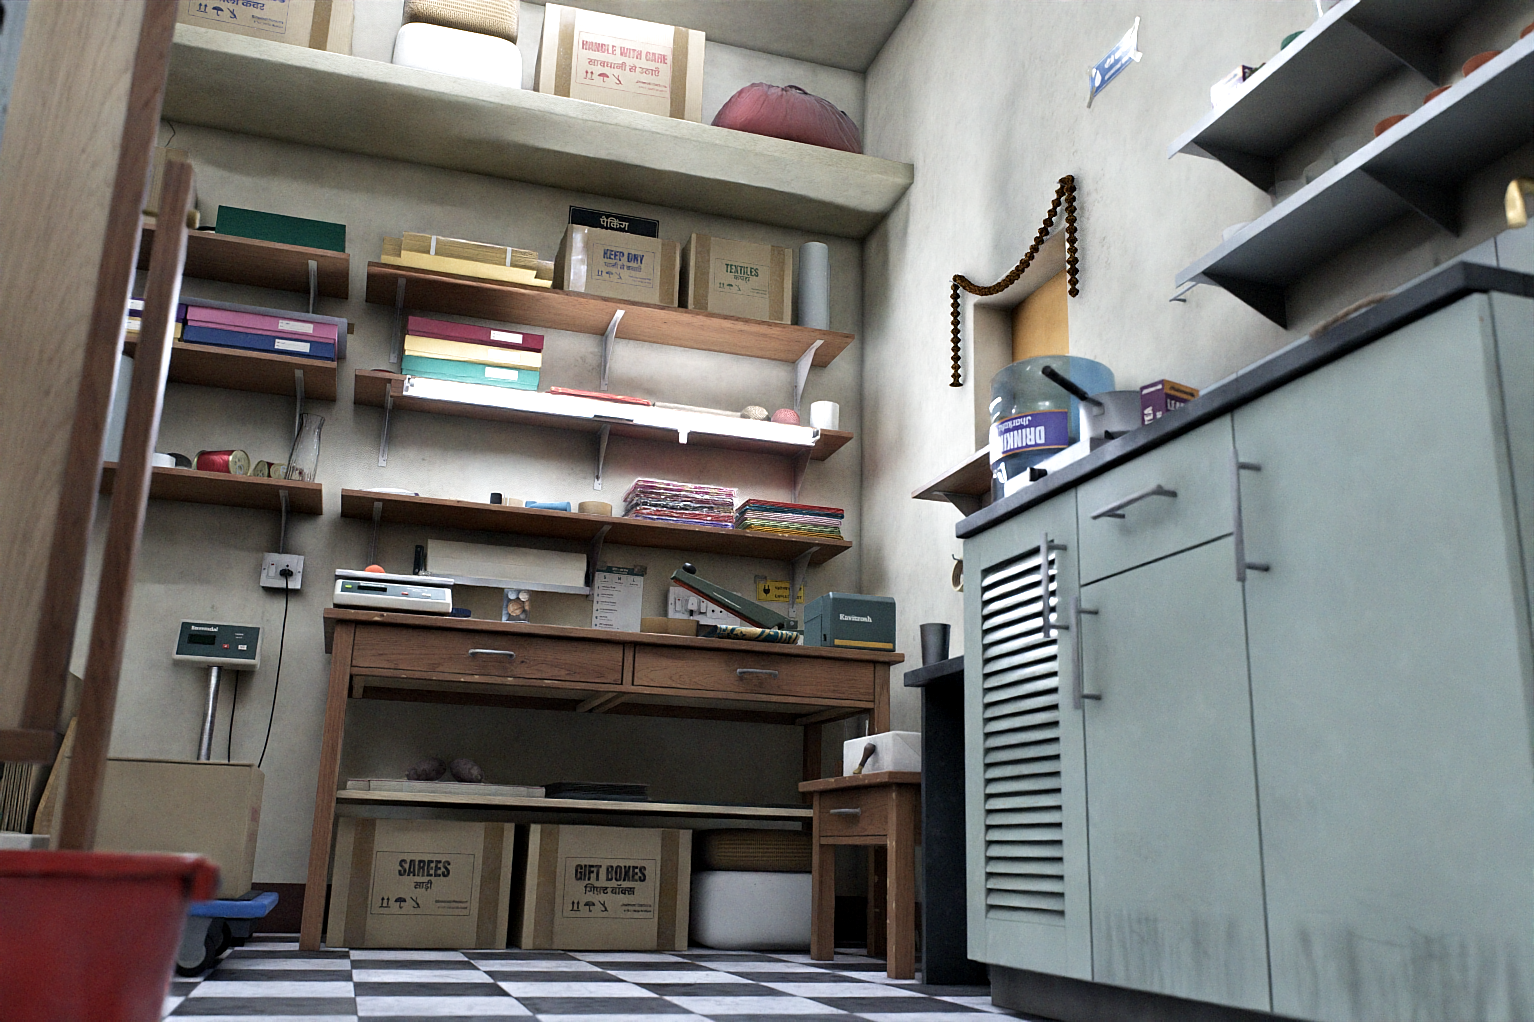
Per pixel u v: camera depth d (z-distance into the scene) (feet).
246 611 12.152
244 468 11.764
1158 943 5.736
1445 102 5.886
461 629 10.615
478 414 13.097
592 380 13.707
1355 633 4.797
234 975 7.778
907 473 13.112
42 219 4.619
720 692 11.160
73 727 10.522
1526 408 4.366
